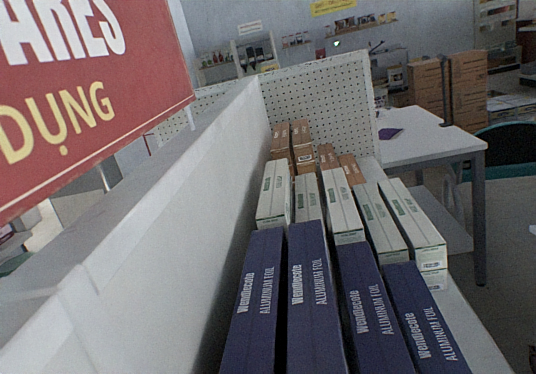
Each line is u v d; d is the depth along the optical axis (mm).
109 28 375
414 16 6935
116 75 372
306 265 474
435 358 426
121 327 267
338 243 645
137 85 415
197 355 386
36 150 246
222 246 545
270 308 413
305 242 527
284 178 785
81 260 241
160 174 393
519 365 1610
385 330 414
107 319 247
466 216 2767
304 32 7036
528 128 2049
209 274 469
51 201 3993
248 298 439
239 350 366
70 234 290
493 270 2177
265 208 666
